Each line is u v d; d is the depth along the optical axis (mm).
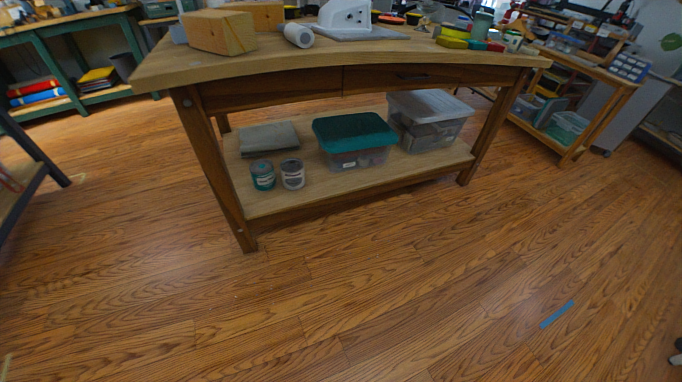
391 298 998
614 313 943
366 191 1143
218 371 759
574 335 879
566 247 1220
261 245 1139
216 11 507
